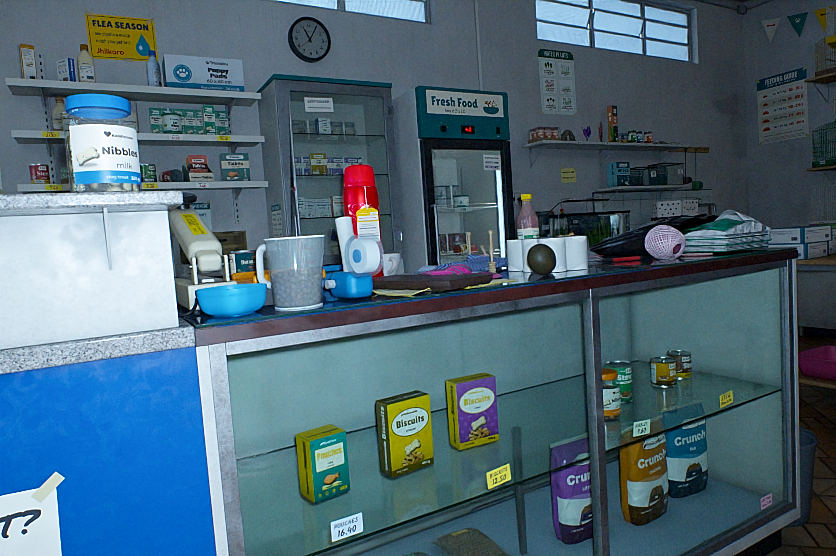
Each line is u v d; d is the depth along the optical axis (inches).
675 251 58.99
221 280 41.63
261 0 121.38
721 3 197.43
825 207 186.62
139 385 31.16
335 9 130.06
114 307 30.45
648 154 180.63
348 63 129.34
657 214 170.08
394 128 123.86
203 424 32.92
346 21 128.80
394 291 44.07
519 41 153.59
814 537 68.68
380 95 117.96
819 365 110.47
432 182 115.39
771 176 200.70
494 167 123.44
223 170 110.49
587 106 166.80
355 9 132.66
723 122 199.78
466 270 55.00
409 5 139.68
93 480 30.17
